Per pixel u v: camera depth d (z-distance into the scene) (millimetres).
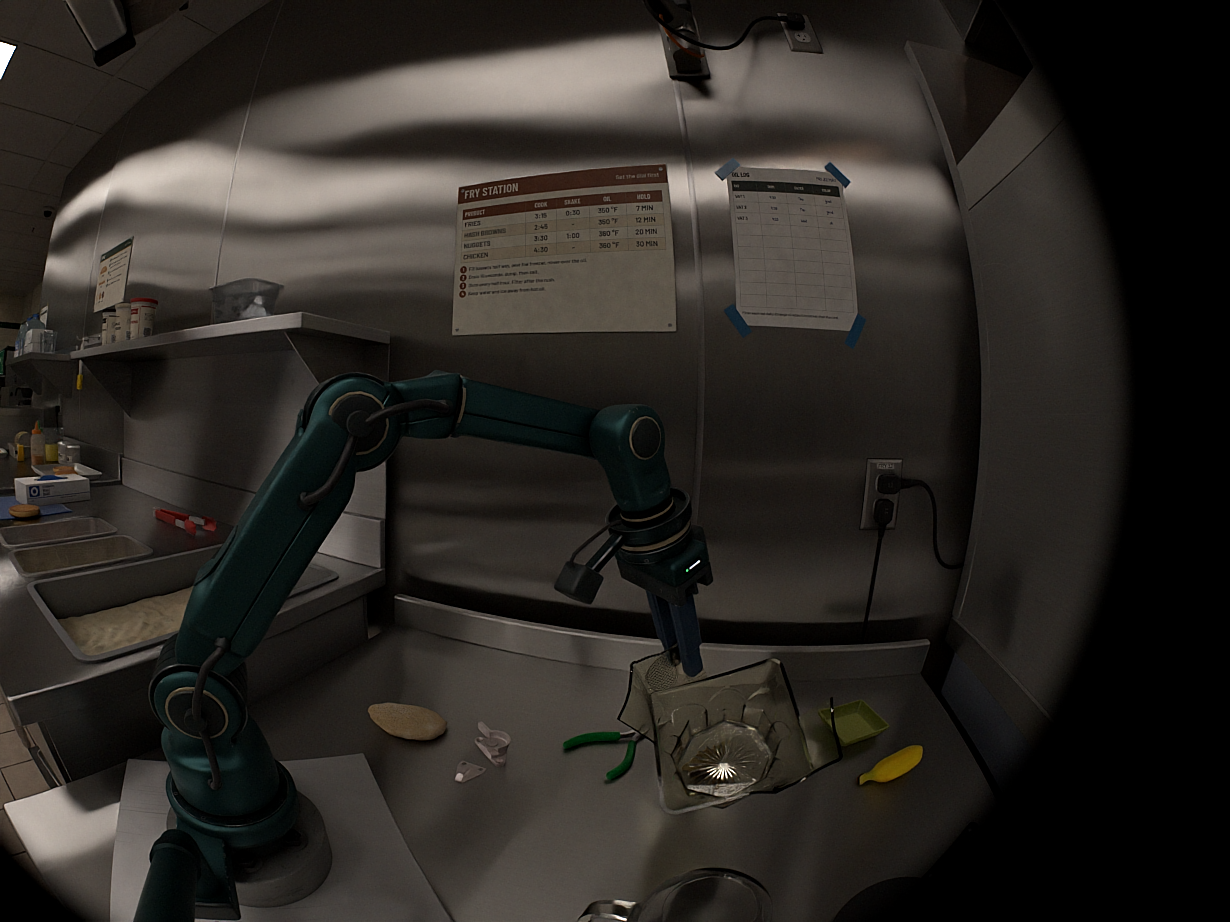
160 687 227
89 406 1667
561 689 648
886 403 588
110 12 286
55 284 2054
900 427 576
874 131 567
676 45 645
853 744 377
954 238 512
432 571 918
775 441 671
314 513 274
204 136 1335
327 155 1062
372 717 542
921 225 544
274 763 282
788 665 580
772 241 668
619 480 354
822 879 188
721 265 708
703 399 721
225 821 222
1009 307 369
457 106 913
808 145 629
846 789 302
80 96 1483
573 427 364
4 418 1601
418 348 936
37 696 285
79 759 313
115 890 144
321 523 275
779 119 648
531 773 452
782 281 663
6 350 3802
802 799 316
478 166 890
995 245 382
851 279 612
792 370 661
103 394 1587
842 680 535
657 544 339
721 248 707
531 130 845
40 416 1815
